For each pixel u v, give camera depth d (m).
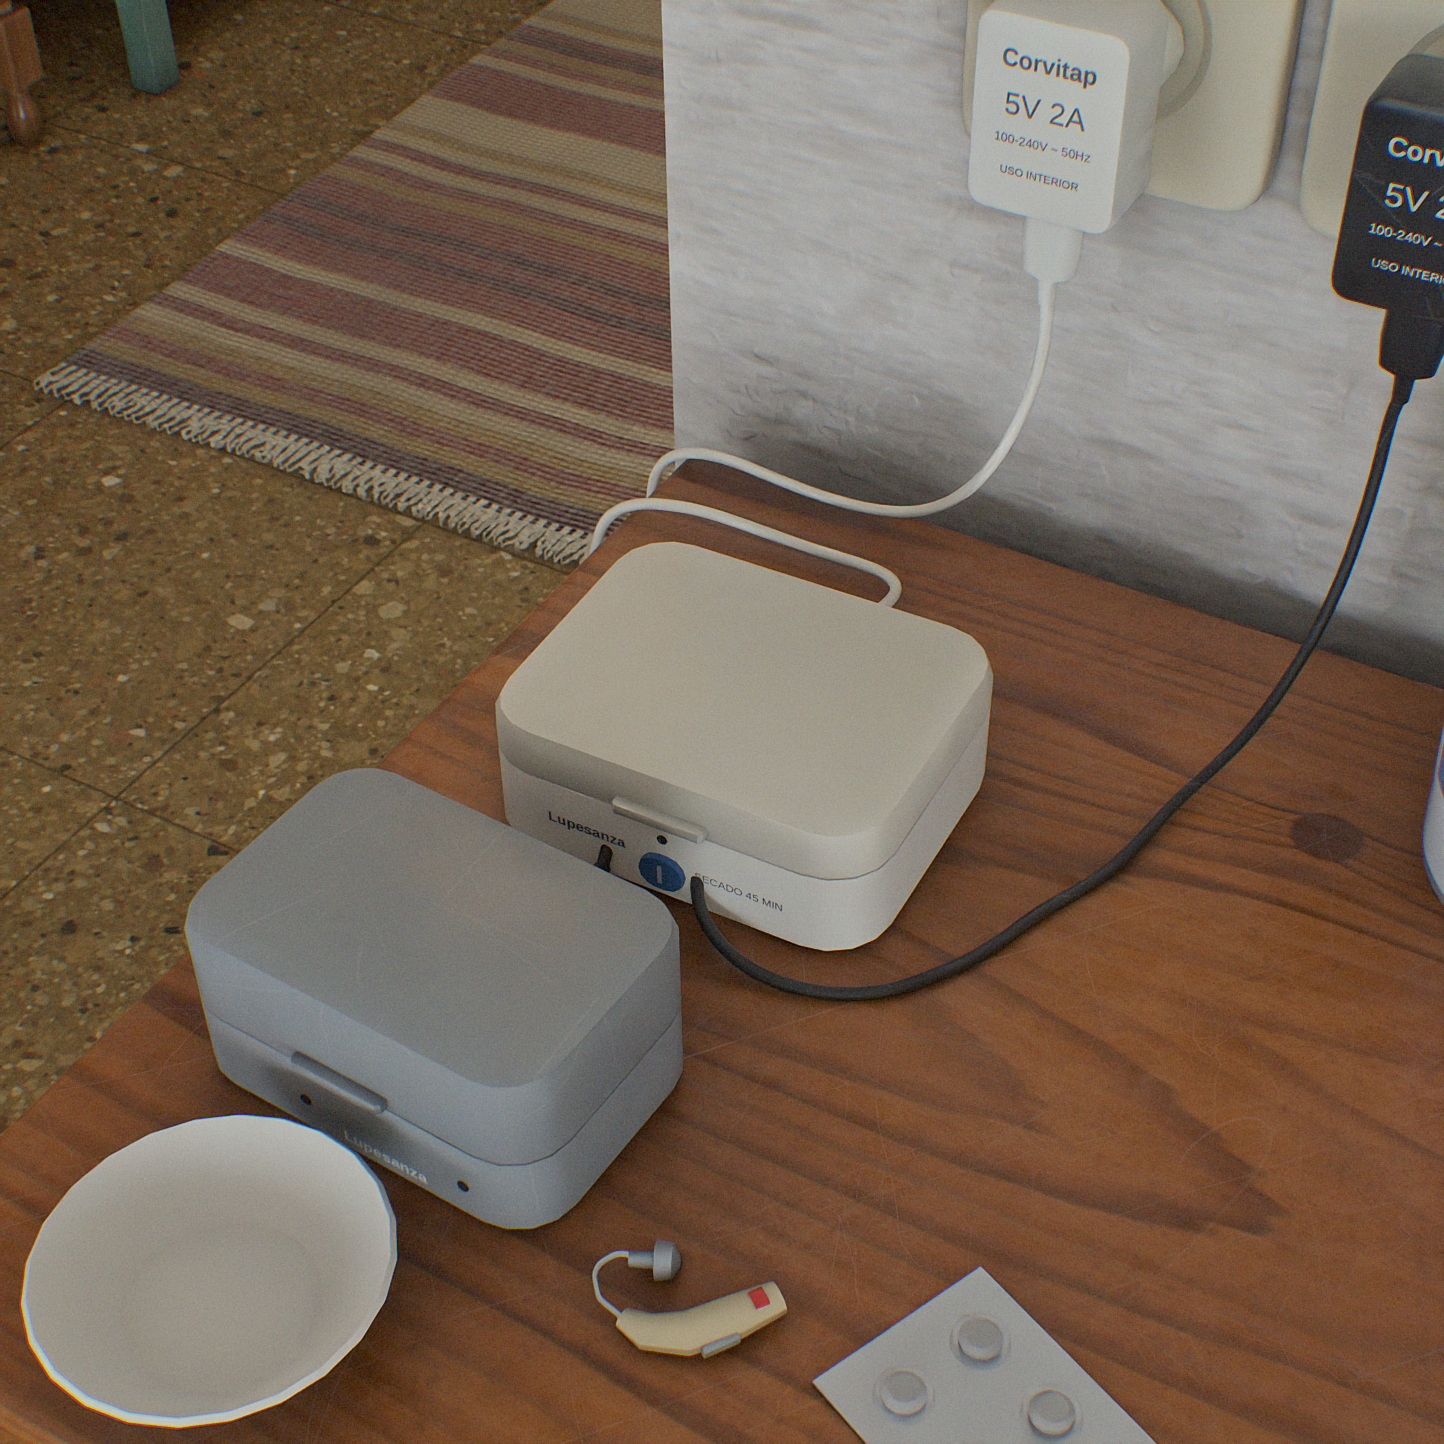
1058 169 0.536
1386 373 0.583
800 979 0.529
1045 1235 0.475
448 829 0.498
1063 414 0.642
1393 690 0.603
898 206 0.629
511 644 0.620
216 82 2.633
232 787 1.751
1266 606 0.645
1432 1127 0.495
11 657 1.869
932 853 0.551
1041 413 0.645
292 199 2.413
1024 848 0.560
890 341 0.658
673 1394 0.448
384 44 2.703
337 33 2.726
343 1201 0.465
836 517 0.662
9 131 2.547
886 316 0.653
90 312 2.265
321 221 2.380
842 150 0.627
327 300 2.269
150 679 1.847
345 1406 0.447
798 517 0.662
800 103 0.625
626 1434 0.442
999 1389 0.448
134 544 1.982
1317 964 0.531
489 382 2.157
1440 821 0.537
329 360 2.188
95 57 2.682
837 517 0.662
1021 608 0.630
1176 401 0.620
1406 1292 0.465
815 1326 0.459
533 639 0.622
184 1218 0.471
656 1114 0.500
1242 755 0.584
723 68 0.632
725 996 0.525
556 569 1.950
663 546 0.587
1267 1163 0.489
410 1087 0.460
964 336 0.643
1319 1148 0.491
